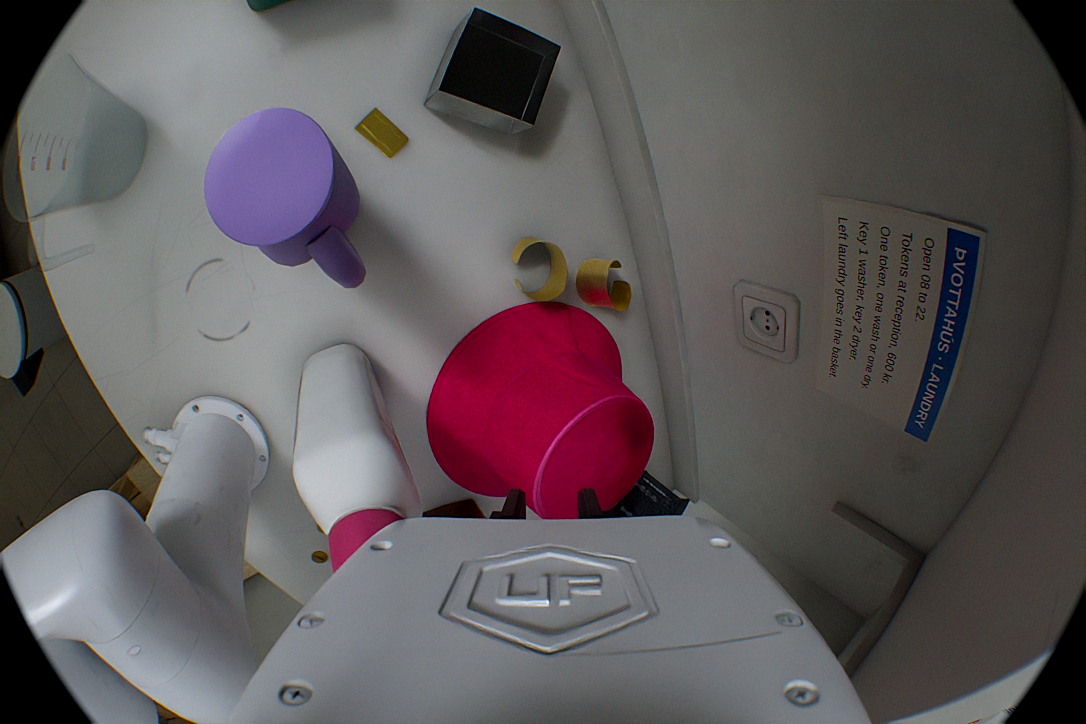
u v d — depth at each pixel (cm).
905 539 30.8
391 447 23.8
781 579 54.7
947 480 23.9
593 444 40.4
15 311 24.8
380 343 40.0
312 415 24.8
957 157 13.8
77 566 5.6
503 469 41.0
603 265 46.7
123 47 11.7
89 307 20.0
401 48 29.7
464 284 42.6
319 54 25.9
